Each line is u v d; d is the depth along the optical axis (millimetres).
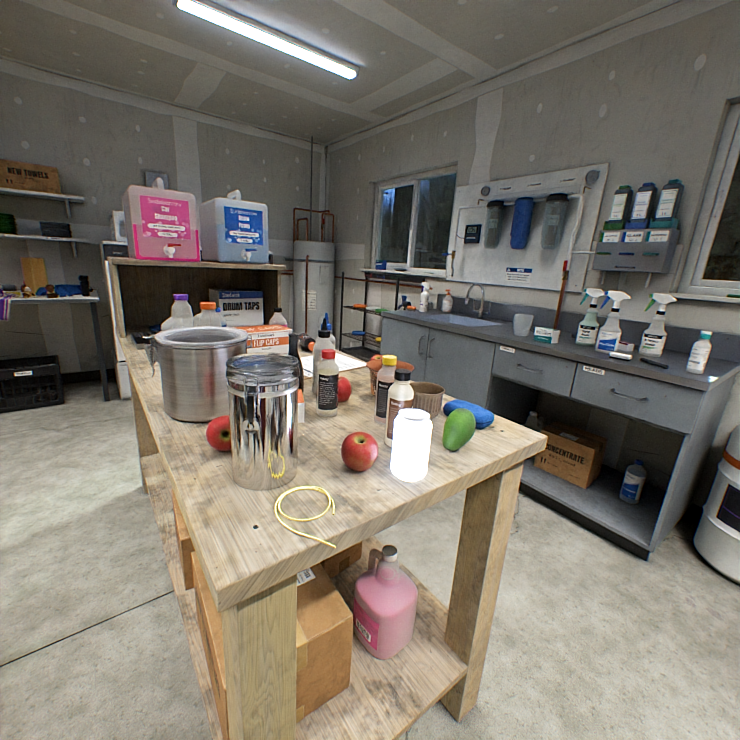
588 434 2162
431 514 1936
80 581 1435
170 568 1252
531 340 2037
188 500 566
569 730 1053
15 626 1253
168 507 1549
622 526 1759
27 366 3282
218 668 752
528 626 1355
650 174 1971
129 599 1373
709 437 1774
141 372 1143
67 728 996
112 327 3193
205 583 930
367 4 1951
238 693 534
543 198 2335
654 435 2094
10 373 2774
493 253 2764
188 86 3035
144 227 1479
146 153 3410
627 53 1990
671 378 1479
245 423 554
